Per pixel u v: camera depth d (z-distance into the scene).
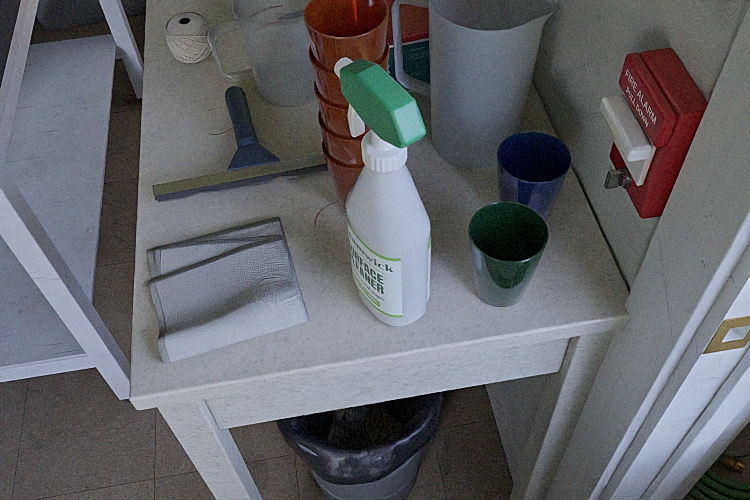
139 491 1.566
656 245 0.688
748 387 0.718
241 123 0.948
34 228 1.223
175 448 1.621
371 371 0.838
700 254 0.610
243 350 0.774
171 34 1.033
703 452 0.853
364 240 0.688
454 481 1.547
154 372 0.763
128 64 2.208
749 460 1.545
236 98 0.976
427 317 0.788
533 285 0.807
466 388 1.676
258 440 1.623
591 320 0.777
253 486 1.095
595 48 0.796
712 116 0.559
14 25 1.229
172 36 1.034
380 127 0.583
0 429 1.668
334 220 0.877
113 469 1.598
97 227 1.713
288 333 0.784
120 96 2.355
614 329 0.796
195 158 0.951
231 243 0.851
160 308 0.796
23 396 1.716
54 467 1.607
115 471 1.595
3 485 1.588
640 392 0.781
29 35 1.336
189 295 0.805
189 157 0.953
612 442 0.891
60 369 1.537
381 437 1.415
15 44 1.237
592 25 0.794
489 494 1.527
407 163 0.928
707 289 0.609
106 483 1.580
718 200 0.569
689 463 0.877
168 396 0.752
